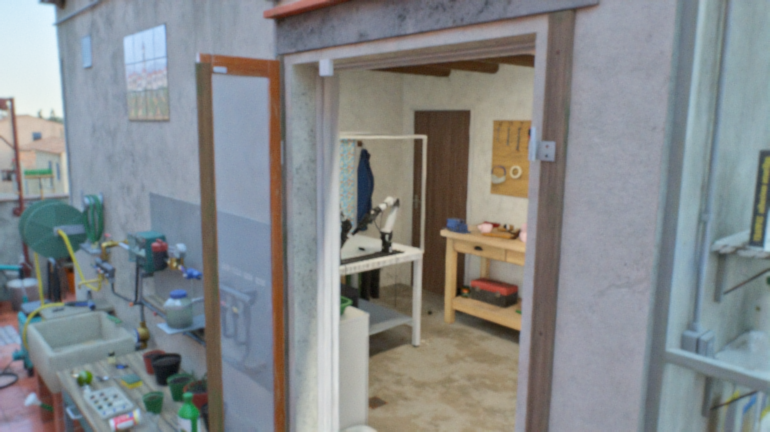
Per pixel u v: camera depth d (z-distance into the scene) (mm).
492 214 5587
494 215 5570
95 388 2660
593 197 1137
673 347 1192
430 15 1401
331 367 2199
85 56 3688
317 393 2169
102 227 3669
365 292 5952
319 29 1750
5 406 3670
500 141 5410
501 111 5390
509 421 3577
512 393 3955
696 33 998
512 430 3471
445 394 3925
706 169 1186
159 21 2725
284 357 2091
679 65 1023
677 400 1246
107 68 3388
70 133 4192
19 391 3877
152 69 2837
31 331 3326
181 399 2542
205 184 1760
